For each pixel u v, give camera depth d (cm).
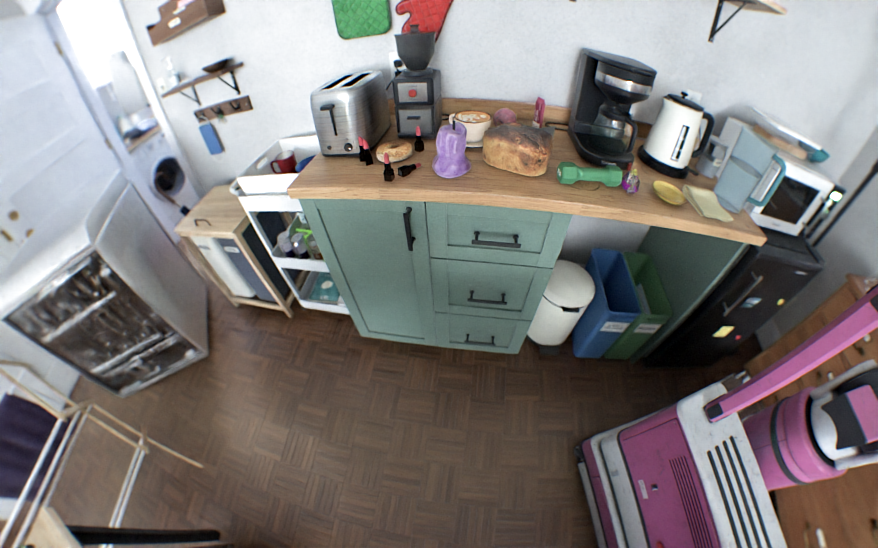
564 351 130.5
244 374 124.3
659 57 66.6
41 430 43.3
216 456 95.7
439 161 64.5
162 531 49.2
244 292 140.9
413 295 99.9
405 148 70.4
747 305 73.4
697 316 85.0
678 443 44.7
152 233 108.7
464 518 85.9
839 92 41.6
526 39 74.2
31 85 52.6
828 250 73.1
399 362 130.5
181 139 113.8
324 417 112.7
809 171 44.3
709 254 76.1
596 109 70.7
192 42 75.7
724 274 73.3
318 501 88.8
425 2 66.2
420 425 111.1
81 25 89.8
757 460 37.5
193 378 120.3
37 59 50.6
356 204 71.8
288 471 95.9
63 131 80.1
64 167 86.8
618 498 64.2
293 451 101.8
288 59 85.5
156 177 98.7
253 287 134.5
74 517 53.5
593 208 59.1
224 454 96.9
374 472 98.0
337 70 89.0
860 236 54.3
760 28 43.9
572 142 78.6
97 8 95.4
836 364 47.5
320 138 71.4
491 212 68.1
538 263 78.4
